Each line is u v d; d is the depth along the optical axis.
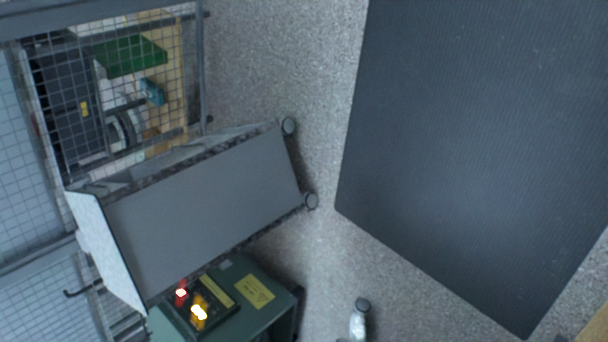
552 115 1.090
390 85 1.424
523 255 1.301
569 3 0.964
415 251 1.624
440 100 1.313
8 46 1.367
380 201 1.657
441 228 1.495
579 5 0.951
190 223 1.508
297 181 1.989
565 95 1.048
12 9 1.291
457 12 1.169
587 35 0.963
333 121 1.680
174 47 1.950
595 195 1.082
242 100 2.055
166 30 1.946
